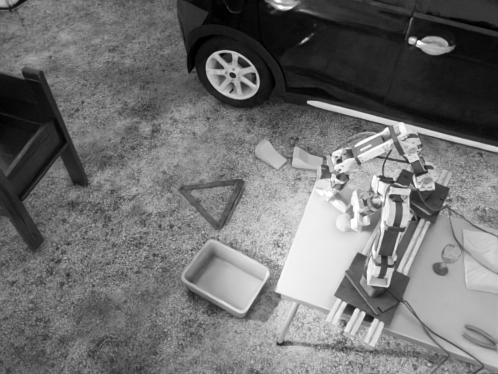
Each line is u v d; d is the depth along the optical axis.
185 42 3.339
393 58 2.741
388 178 1.756
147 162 3.179
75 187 3.060
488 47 2.501
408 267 1.846
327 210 2.066
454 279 1.861
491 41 2.480
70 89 3.679
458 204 3.017
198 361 2.365
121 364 2.350
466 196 3.060
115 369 2.334
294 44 2.913
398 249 1.945
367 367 2.358
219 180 3.115
